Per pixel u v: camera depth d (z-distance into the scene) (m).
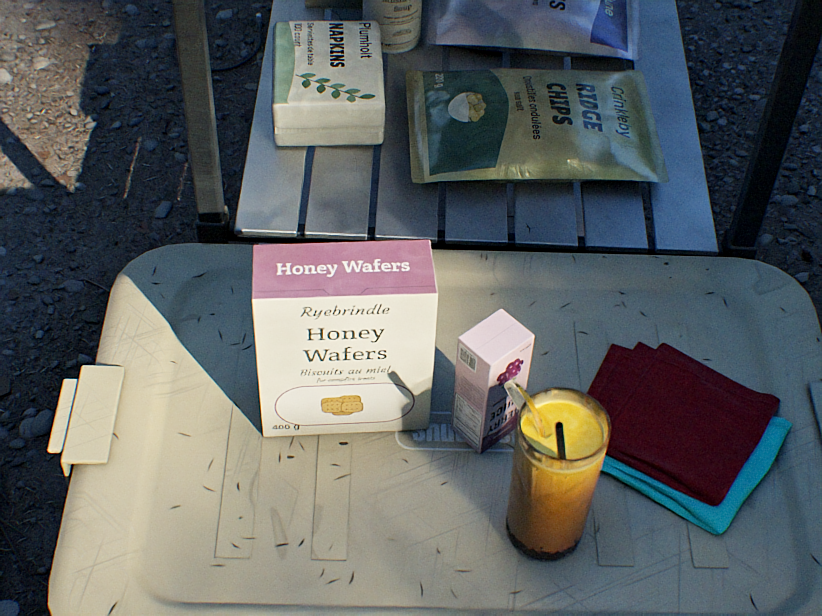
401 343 1.039
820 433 1.121
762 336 1.199
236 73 1.962
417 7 1.516
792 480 1.095
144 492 1.070
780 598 1.030
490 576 1.034
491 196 1.388
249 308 1.213
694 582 1.037
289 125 1.403
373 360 1.051
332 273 1.010
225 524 1.057
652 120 1.452
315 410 1.093
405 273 1.013
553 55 1.544
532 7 1.533
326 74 1.420
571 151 1.381
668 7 1.624
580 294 1.238
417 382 1.077
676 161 1.435
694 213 1.381
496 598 1.022
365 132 1.405
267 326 1.012
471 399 1.072
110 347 1.166
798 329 1.204
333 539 1.051
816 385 1.152
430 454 1.110
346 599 1.017
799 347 1.189
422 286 1.004
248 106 1.914
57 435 1.094
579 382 1.167
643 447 1.109
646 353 1.183
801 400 1.149
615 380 1.163
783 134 1.233
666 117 1.484
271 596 1.017
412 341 1.038
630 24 1.561
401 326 1.024
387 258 1.023
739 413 1.136
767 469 1.102
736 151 1.884
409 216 1.364
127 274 1.225
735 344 1.203
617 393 1.153
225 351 1.178
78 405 1.112
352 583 1.026
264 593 1.018
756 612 1.021
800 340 1.195
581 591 1.028
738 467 1.093
